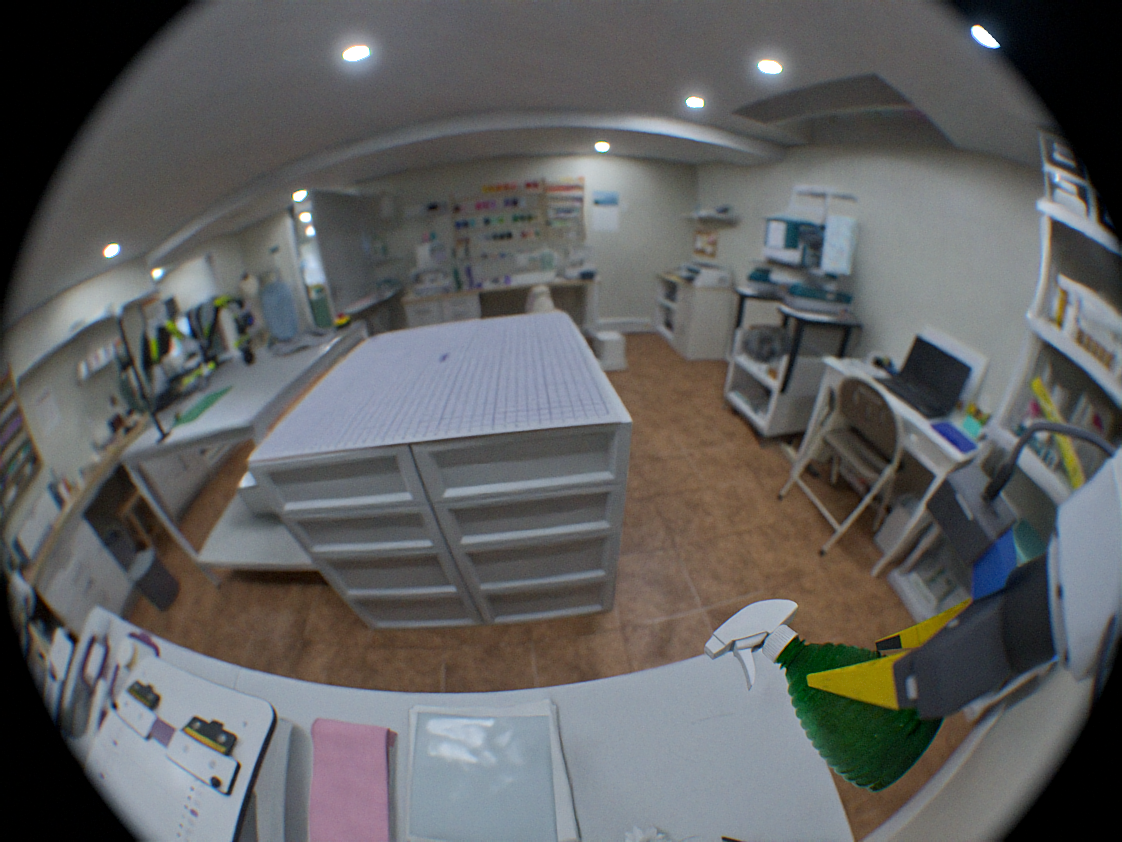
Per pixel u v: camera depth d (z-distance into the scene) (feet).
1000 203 1.335
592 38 2.310
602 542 3.291
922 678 0.227
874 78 1.704
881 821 1.085
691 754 1.018
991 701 1.217
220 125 1.582
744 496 5.623
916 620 3.055
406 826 0.708
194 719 0.582
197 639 2.857
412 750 1.003
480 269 11.052
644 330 13.057
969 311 2.733
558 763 1.010
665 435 7.250
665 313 12.889
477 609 3.721
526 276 9.856
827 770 0.789
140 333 4.227
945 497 0.320
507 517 2.906
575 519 3.039
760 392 7.621
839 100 2.609
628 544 4.944
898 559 4.017
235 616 3.428
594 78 3.551
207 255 6.599
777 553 4.562
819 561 4.322
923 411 3.182
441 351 3.813
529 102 4.539
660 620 3.910
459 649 3.624
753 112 4.352
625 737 1.116
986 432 2.128
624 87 3.863
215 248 6.771
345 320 4.851
